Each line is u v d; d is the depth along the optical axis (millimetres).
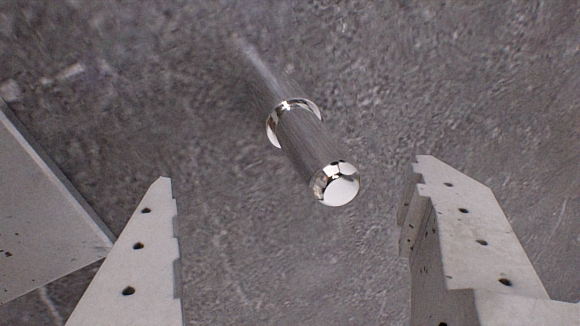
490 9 168
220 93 150
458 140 204
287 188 184
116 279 65
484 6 166
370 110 176
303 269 218
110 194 157
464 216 84
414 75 174
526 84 198
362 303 254
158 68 138
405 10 156
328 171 103
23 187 135
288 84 133
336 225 208
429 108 186
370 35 157
